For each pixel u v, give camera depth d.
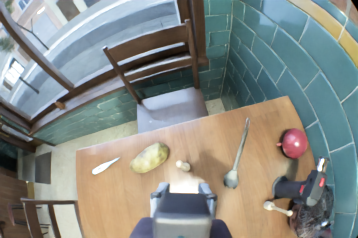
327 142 0.179
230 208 0.252
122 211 0.291
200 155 0.318
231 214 0.245
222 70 0.862
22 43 0.272
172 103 0.734
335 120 0.145
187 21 0.400
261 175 0.265
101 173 0.345
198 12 0.455
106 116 1.098
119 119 1.203
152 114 0.730
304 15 0.126
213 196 0.112
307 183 0.132
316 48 0.147
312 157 0.235
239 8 0.381
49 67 0.544
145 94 0.954
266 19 0.278
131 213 0.286
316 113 0.216
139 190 0.309
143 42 0.459
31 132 0.869
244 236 0.210
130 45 0.458
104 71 0.765
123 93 0.887
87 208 0.304
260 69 0.455
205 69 0.831
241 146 0.303
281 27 0.236
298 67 0.243
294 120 0.293
